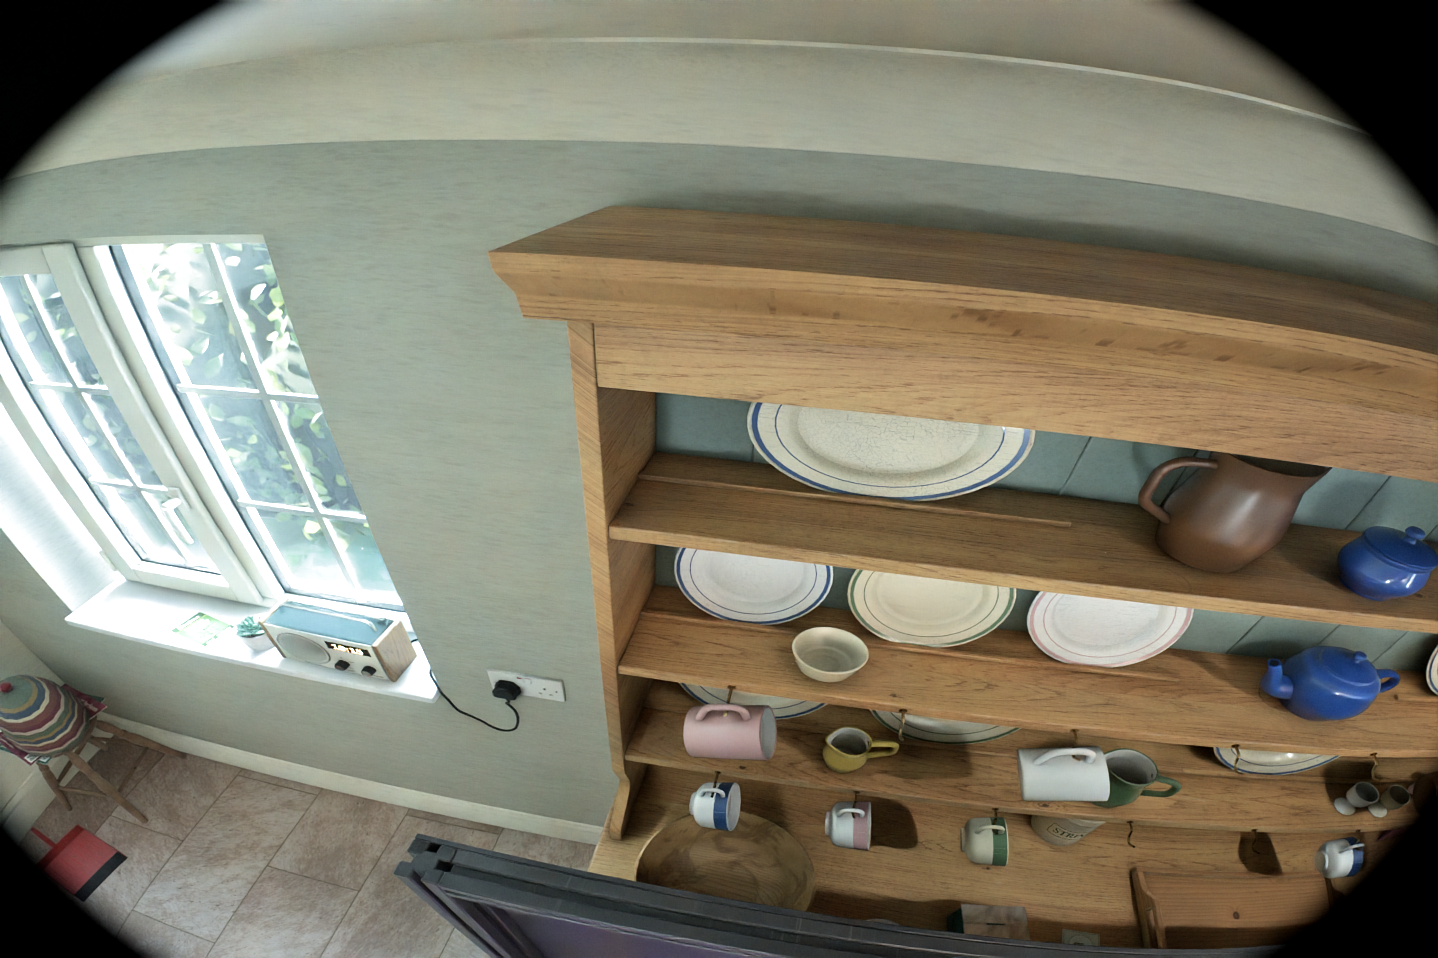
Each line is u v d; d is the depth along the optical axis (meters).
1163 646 0.839
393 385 0.851
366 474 0.978
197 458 1.254
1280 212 0.536
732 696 1.090
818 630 0.863
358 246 0.719
